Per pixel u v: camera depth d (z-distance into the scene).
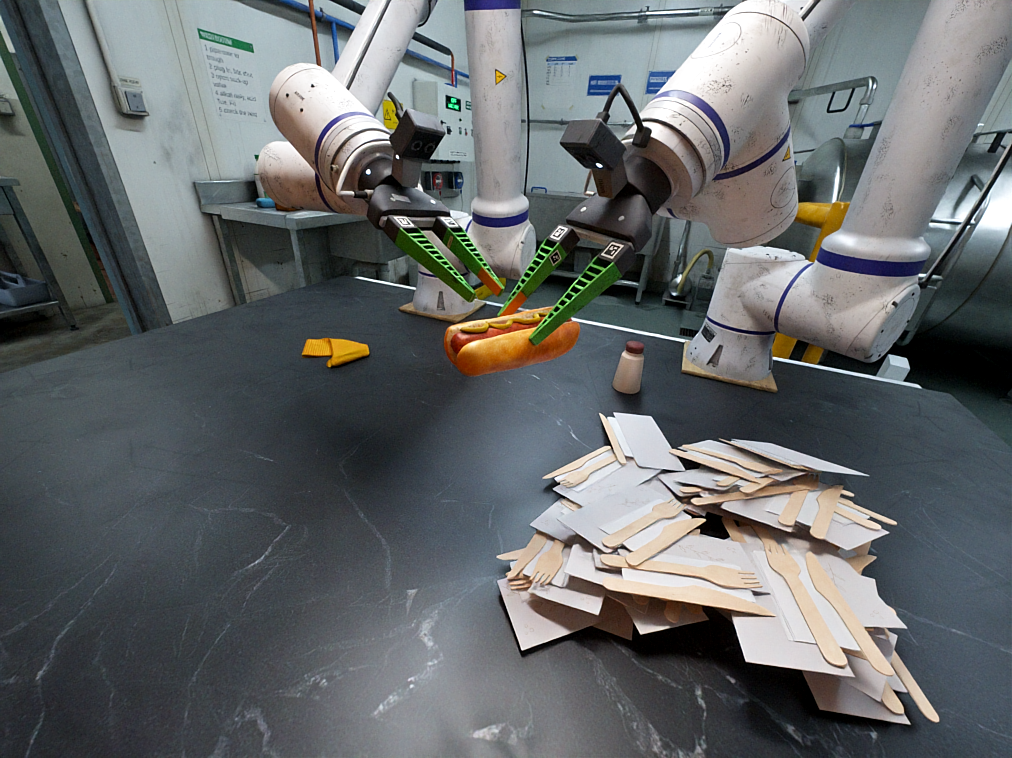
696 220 0.536
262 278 2.079
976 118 0.600
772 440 0.768
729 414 0.843
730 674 0.404
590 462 0.663
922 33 0.601
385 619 0.432
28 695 0.356
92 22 1.310
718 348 0.985
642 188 0.387
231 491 0.578
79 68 1.318
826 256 0.761
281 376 0.874
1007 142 2.900
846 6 0.574
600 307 3.712
